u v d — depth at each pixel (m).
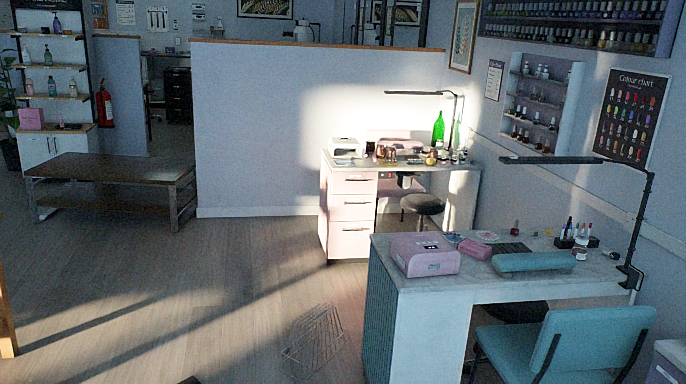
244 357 2.610
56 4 4.647
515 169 3.163
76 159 4.236
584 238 2.179
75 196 4.187
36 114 4.645
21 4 4.594
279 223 4.278
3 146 5.073
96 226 4.029
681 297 1.971
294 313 3.014
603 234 2.395
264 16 9.070
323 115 4.218
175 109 7.478
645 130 2.121
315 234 4.105
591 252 2.274
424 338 2.019
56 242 3.728
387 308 2.059
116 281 3.253
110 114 5.267
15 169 5.177
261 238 3.979
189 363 2.544
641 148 2.144
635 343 1.745
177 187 4.990
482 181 3.603
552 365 1.732
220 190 4.269
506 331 2.153
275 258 3.670
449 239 2.319
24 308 2.918
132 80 5.424
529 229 2.491
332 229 3.467
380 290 2.154
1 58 5.118
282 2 9.047
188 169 4.139
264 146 4.212
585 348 1.717
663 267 2.054
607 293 2.144
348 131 4.307
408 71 4.229
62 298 3.036
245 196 4.329
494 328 2.169
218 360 2.577
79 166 4.063
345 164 3.384
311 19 9.252
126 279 3.283
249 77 3.999
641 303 2.171
